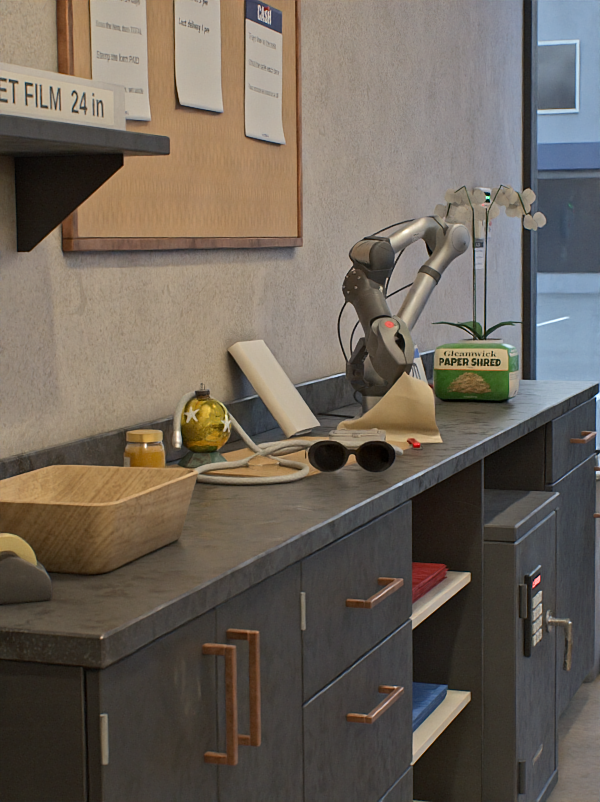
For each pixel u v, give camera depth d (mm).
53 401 2543
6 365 2404
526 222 4339
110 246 2673
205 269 3101
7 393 2409
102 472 2191
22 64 2427
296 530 2195
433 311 4681
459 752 3333
